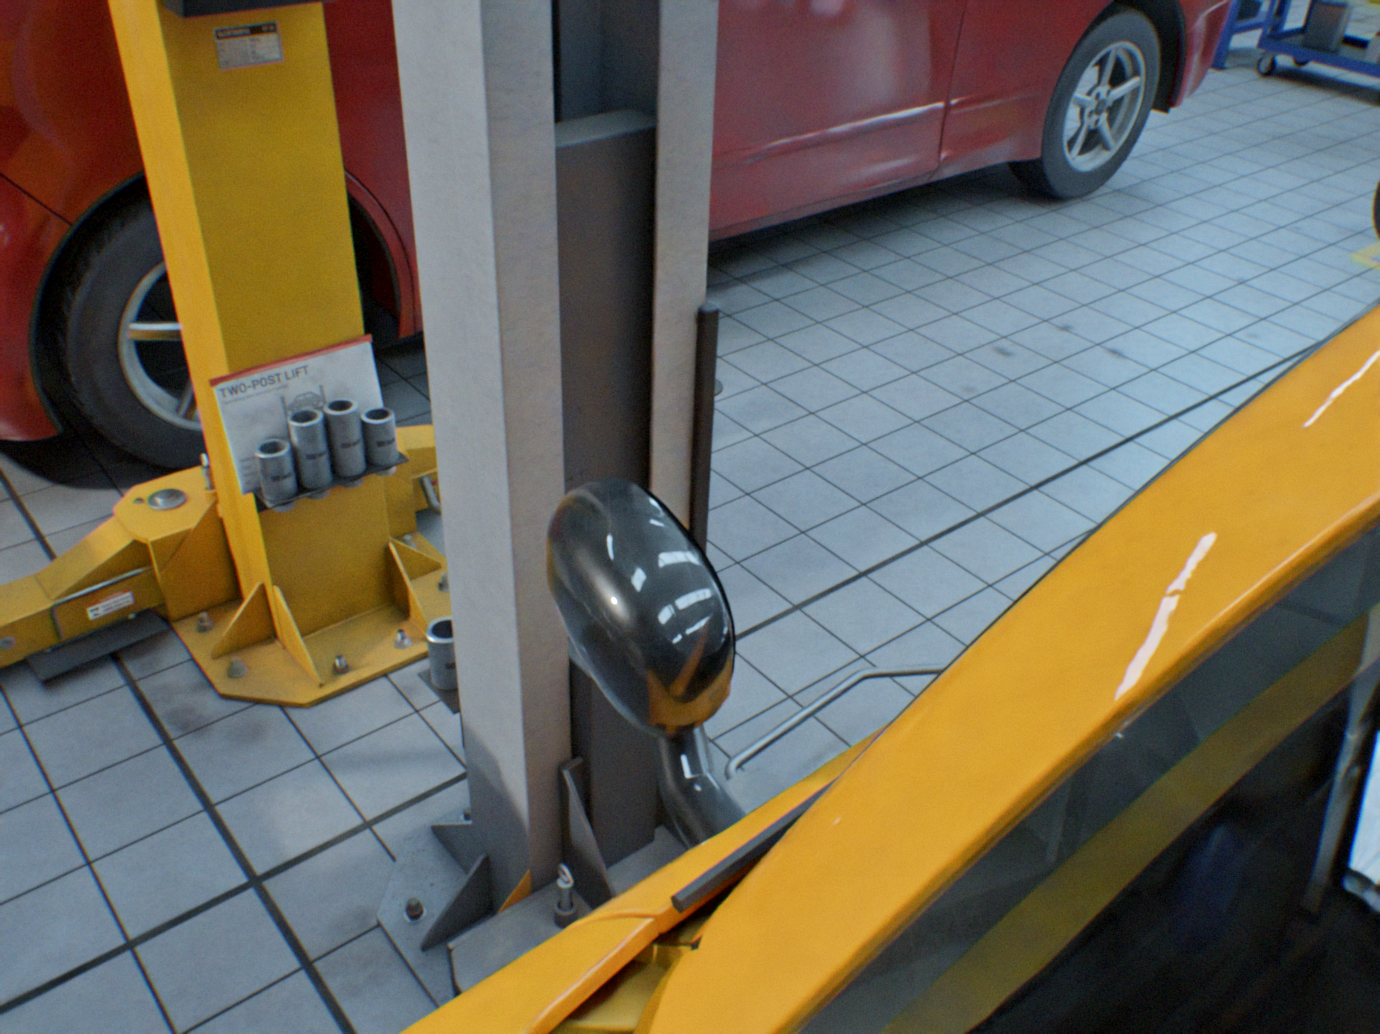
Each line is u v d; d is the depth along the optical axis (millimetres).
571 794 1627
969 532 2879
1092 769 597
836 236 4332
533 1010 677
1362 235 4533
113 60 2346
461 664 1682
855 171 3794
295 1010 1811
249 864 2023
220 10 1735
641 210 1341
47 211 2391
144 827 2077
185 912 1943
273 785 2164
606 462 1490
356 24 2601
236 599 2551
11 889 1965
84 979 1839
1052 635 657
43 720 2271
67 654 2358
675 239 1333
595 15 1354
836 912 641
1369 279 4199
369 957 1889
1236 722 702
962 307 3890
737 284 3968
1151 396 3457
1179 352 3689
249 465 2157
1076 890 710
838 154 3714
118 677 2372
